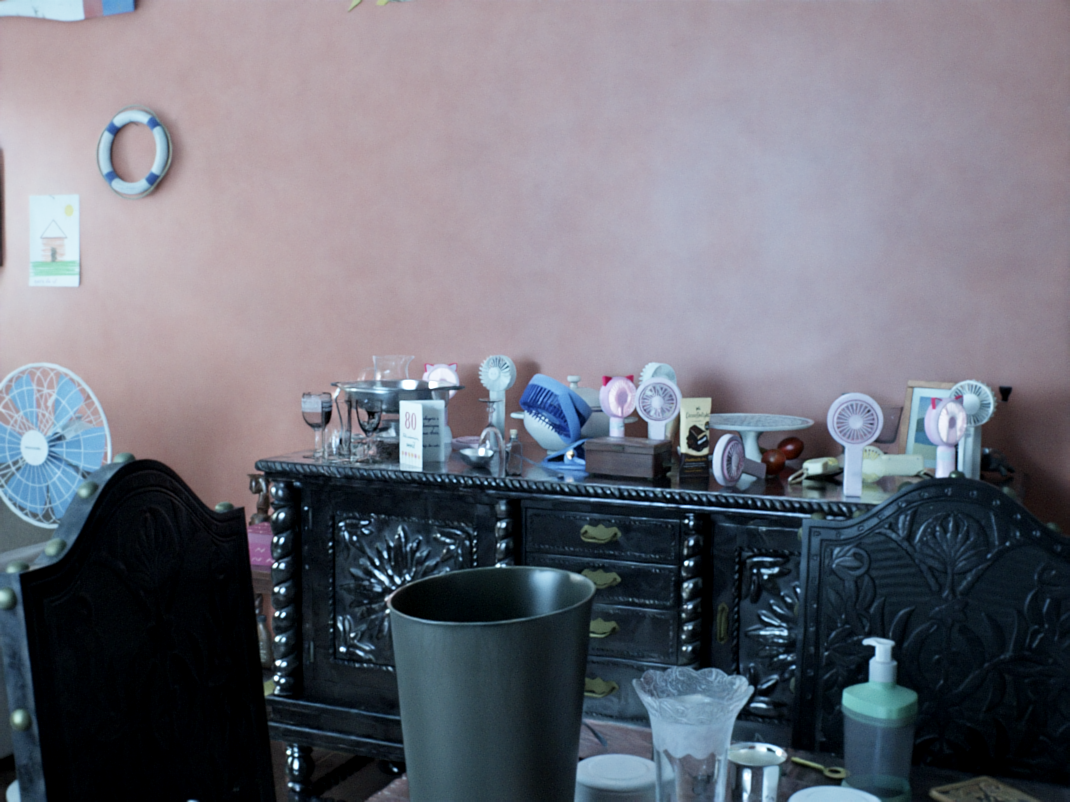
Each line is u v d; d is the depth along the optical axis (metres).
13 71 4.296
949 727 1.857
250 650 1.705
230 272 4.018
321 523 3.210
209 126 4.007
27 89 4.278
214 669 1.620
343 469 3.091
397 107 3.749
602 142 3.517
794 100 3.309
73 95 4.205
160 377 4.154
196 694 1.579
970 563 1.853
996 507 1.844
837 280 3.303
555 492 2.884
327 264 3.881
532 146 3.597
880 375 3.279
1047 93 3.074
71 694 1.370
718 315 3.430
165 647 1.527
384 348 3.828
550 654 1.319
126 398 4.214
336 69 3.818
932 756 1.865
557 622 1.321
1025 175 3.108
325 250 3.880
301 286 3.922
